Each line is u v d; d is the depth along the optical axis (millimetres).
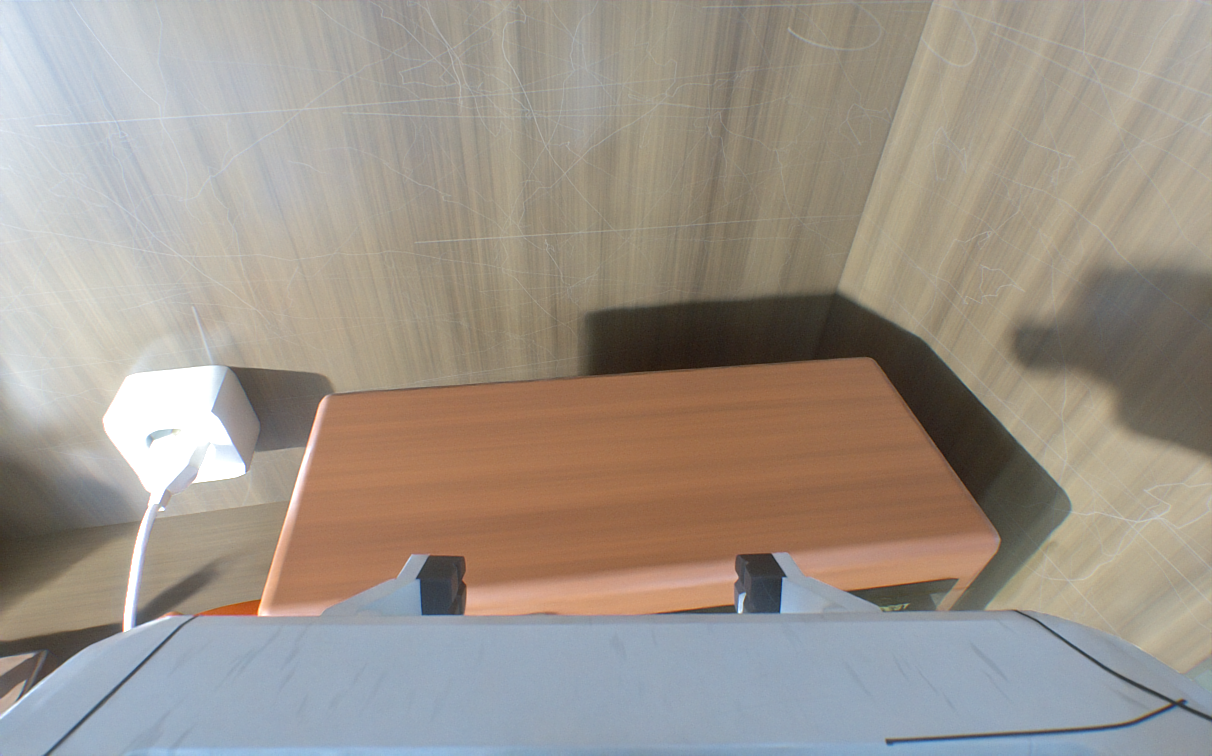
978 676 105
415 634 117
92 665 107
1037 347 293
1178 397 235
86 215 318
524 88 320
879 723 94
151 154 305
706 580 246
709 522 261
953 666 108
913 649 113
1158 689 98
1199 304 224
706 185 379
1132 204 243
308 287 370
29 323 350
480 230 369
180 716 95
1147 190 237
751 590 160
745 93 345
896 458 291
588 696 100
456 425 300
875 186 399
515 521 259
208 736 91
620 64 322
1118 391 257
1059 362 283
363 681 104
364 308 388
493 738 91
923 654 111
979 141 313
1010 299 305
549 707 98
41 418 393
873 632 118
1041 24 272
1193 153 220
